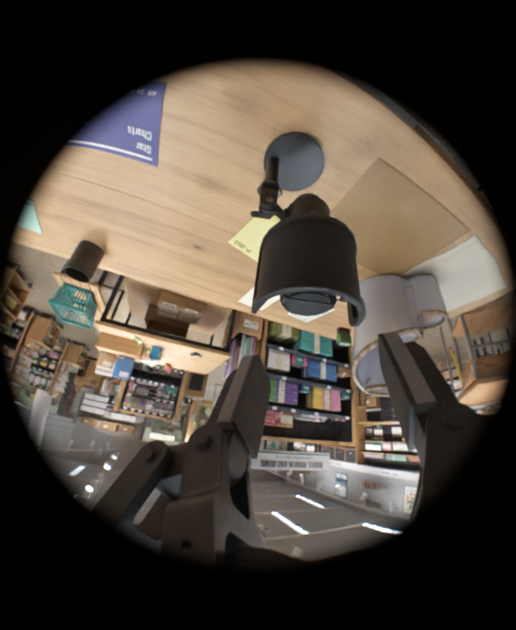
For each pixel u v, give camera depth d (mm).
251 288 706
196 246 563
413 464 5082
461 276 532
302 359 2517
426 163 315
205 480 53
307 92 260
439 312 487
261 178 387
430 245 465
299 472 9031
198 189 418
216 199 436
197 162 369
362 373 566
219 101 281
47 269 2374
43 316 3907
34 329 3518
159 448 68
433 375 62
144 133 323
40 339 3515
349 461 6495
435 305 495
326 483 7528
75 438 7169
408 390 57
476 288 560
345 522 5093
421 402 53
